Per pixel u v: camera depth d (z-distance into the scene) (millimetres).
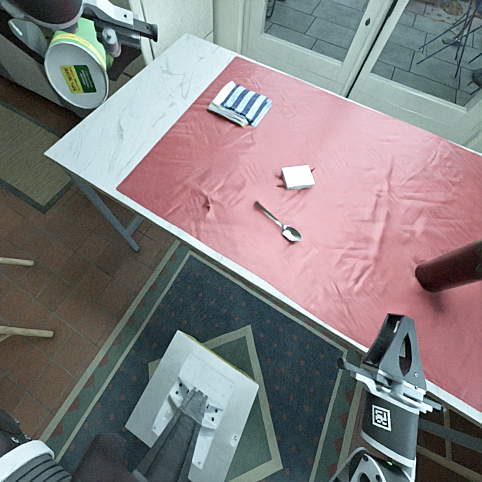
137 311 1306
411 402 263
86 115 1751
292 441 1096
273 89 921
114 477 172
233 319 1313
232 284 1397
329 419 1139
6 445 150
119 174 710
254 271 601
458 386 512
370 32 1044
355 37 1092
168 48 1006
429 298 593
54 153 732
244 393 766
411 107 1186
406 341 300
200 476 675
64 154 732
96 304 1316
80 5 178
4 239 1451
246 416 740
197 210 669
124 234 1242
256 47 1350
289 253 627
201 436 706
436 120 1174
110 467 179
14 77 1862
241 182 719
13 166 1682
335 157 783
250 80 938
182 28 1099
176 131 798
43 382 1149
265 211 664
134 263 1427
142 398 747
